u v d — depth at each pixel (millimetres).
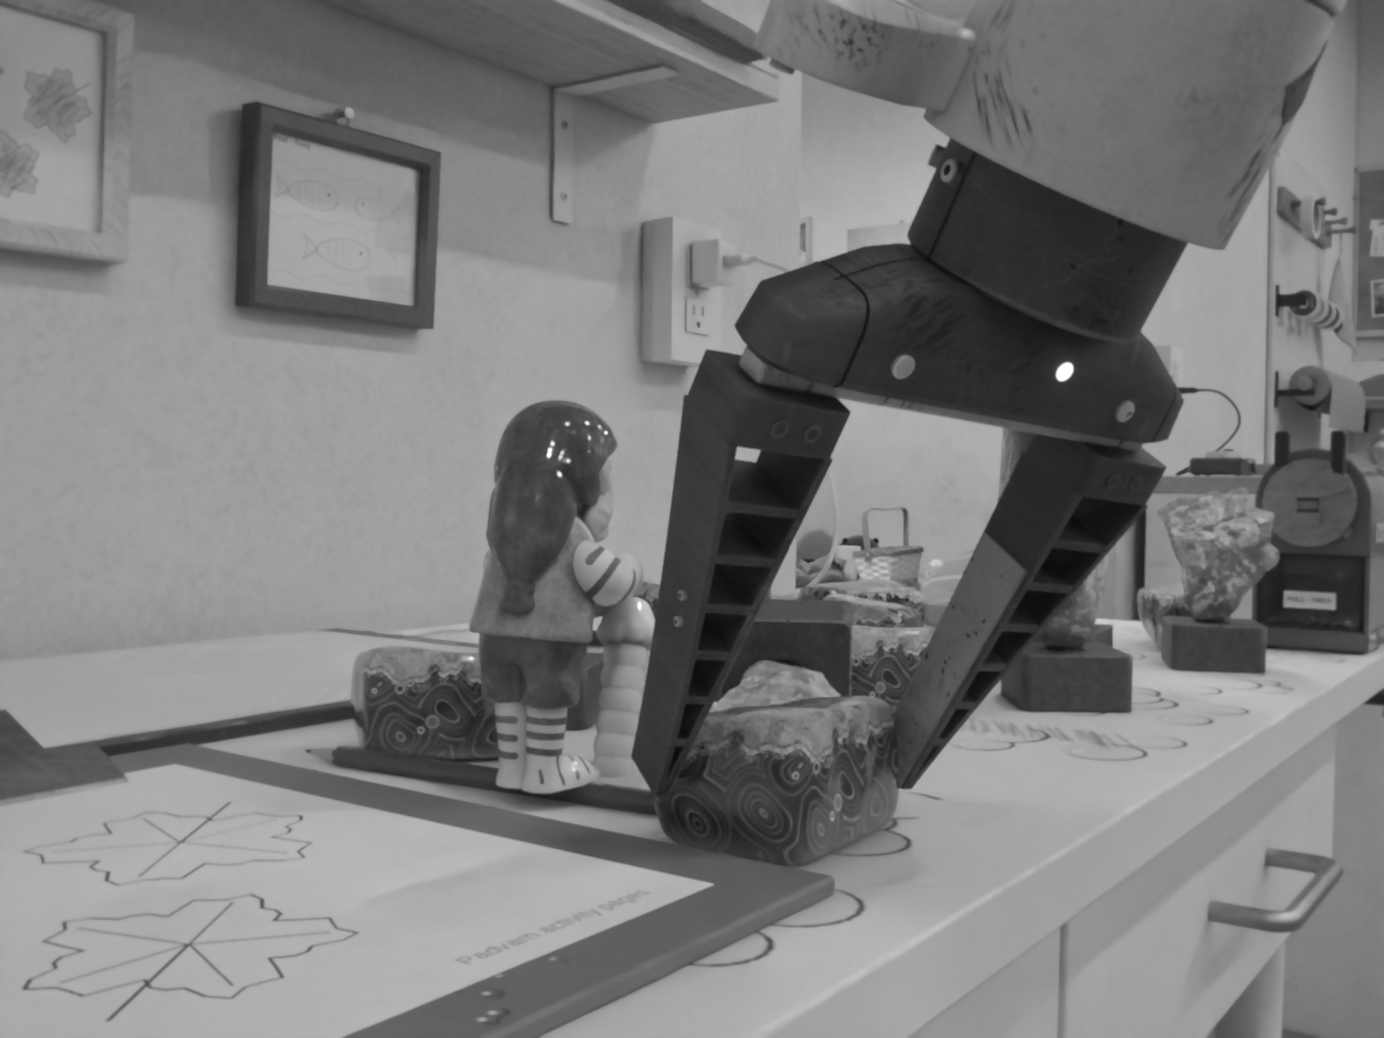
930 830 392
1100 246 287
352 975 257
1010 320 305
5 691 575
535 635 397
